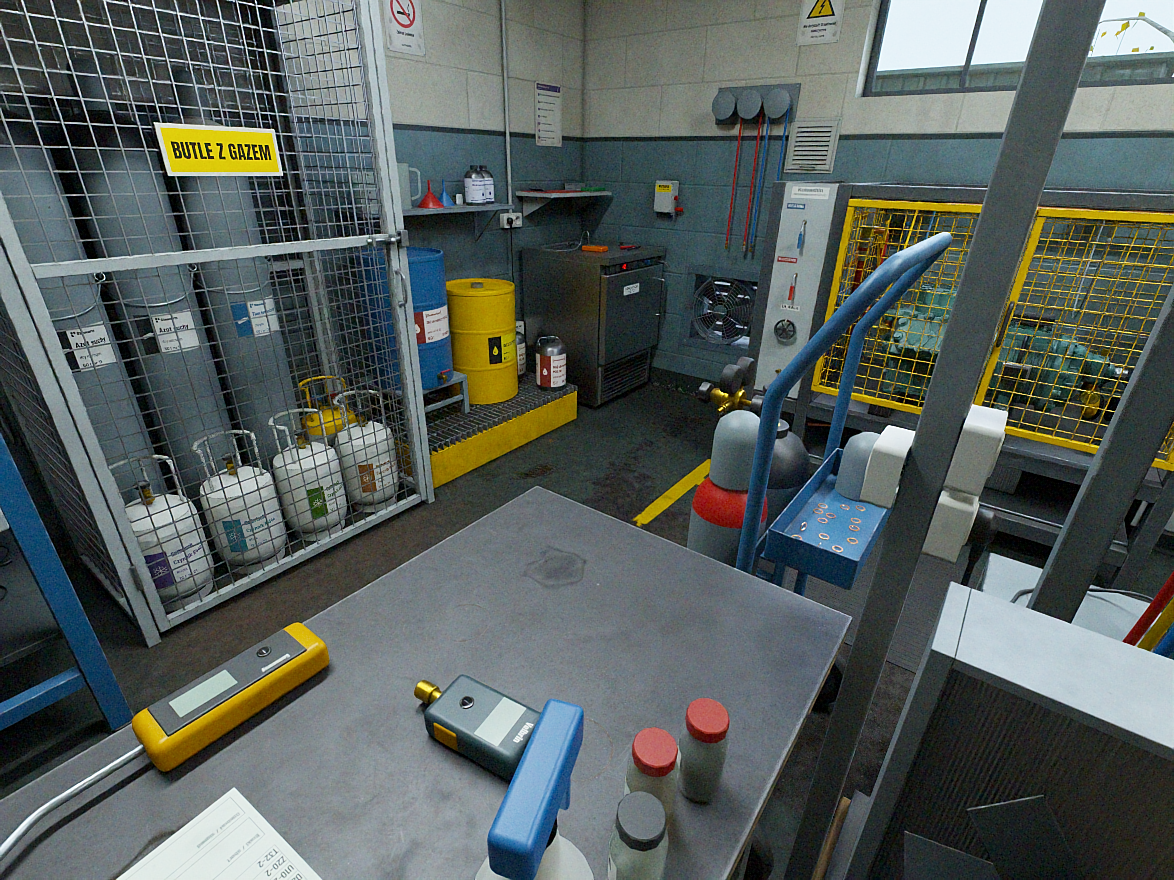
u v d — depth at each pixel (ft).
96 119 5.367
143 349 6.193
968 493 1.943
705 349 11.873
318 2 7.334
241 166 5.253
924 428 2.002
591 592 2.446
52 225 5.256
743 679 2.045
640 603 2.390
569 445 10.092
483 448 9.275
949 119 8.292
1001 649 1.355
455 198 9.826
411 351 7.306
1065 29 1.481
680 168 10.902
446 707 1.794
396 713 1.893
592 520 2.941
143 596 5.593
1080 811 1.291
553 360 10.378
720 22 9.650
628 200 11.777
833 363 9.604
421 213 8.555
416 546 7.366
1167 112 7.033
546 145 11.156
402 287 6.953
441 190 9.560
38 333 4.493
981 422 1.890
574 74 11.234
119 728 4.909
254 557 6.708
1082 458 6.738
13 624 4.591
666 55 10.356
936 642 1.371
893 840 1.629
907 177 8.824
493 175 10.339
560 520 2.935
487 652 2.136
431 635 2.207
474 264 10.560
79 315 5.574
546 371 10.472
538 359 10.472
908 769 1.503
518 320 11.905
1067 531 2.147
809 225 7.344
